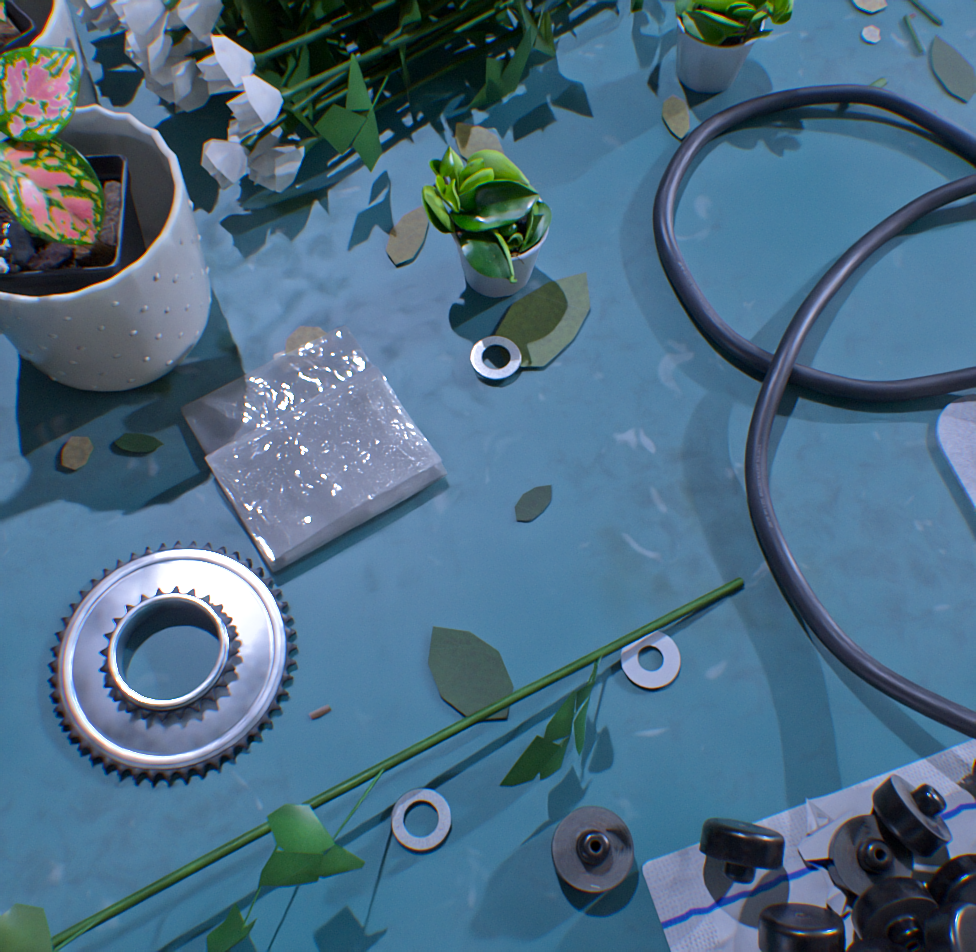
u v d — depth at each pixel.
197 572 0.576
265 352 0.642
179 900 0.510
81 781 0.532
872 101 0.730
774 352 0.655
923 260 0.689
